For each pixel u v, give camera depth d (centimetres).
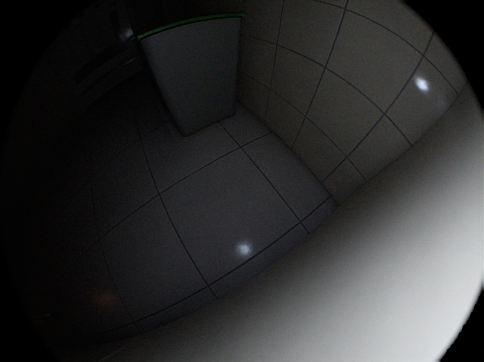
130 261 34.8
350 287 6.0
